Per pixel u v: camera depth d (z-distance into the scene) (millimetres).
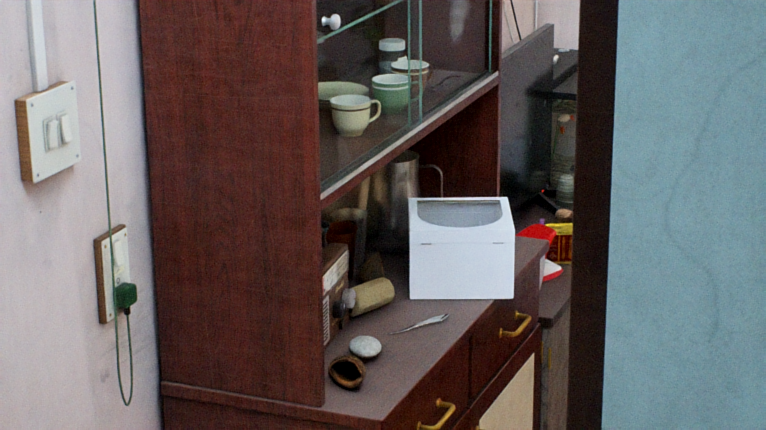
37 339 2441
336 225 3248
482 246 3100
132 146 2632
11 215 2339
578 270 1344
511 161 3908
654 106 1244
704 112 1231
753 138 1223
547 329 3555
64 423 2540
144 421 2779
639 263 1289
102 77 2522
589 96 1292
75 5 2427
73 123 2416
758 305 1264
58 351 2499
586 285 1345
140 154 2658
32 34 2319
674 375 1309
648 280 1291
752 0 1191
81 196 2507
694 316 1286
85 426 2600
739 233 1251
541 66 4047
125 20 2565
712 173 1244
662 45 1226
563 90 4239
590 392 1375
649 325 1303
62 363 2514
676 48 1223
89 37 2474
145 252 2713
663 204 1266
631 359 1318
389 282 3093
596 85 1287
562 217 4103
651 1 1219
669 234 1272
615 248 1293
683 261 1275
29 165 2335
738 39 1204
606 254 1330
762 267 1253
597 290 1343
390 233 3358
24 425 2436
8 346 2372
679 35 1219
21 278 2382
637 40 1232
